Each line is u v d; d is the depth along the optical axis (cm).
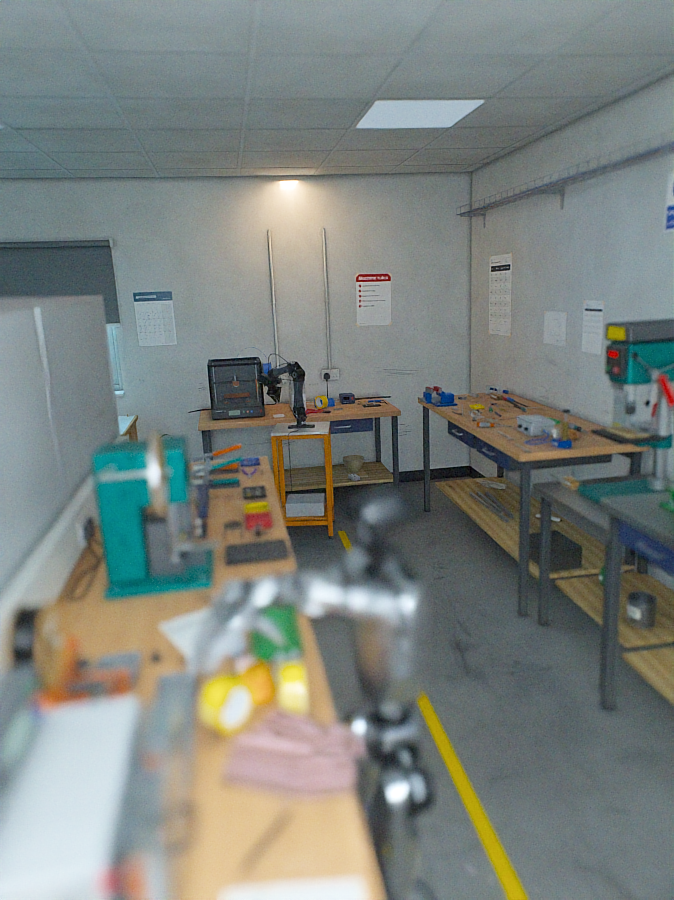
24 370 198.5
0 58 247.5
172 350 537.5
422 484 587.1
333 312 552.2
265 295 540.0
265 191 522.3
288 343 551.8
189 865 108.1
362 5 212.2
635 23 240.5
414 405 582.3
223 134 376.5
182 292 528.8
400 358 570.7
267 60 258.6
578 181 386.8
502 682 295.6
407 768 145.7
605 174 359.9
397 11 218.1
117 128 354.8
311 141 404.0
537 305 448.3
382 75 283.2
